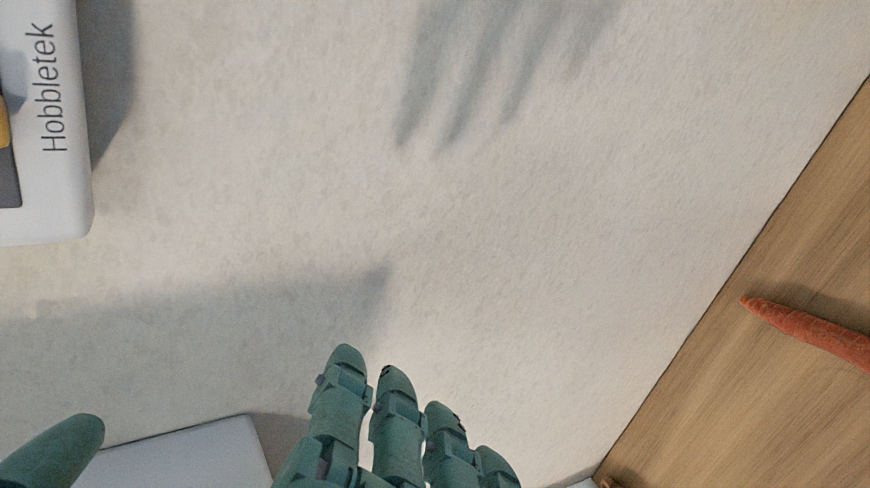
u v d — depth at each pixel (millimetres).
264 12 178
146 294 219
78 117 144
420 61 216
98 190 186
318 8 185
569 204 318
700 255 442
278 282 248
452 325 334
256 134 201
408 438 160
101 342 222
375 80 211
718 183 387
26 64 130
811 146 422
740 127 357
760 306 458
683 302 483
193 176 199
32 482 109
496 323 356
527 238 318
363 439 362
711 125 340
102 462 249
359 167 232
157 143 186
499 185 280
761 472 487
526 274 339
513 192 288
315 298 265
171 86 178
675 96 306
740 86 330
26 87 133
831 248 425
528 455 522
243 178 209
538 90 254
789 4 306
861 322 413
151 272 214
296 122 206
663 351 530
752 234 467
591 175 312
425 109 230
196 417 274
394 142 233
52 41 130
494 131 256
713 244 442
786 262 452
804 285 443
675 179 357
